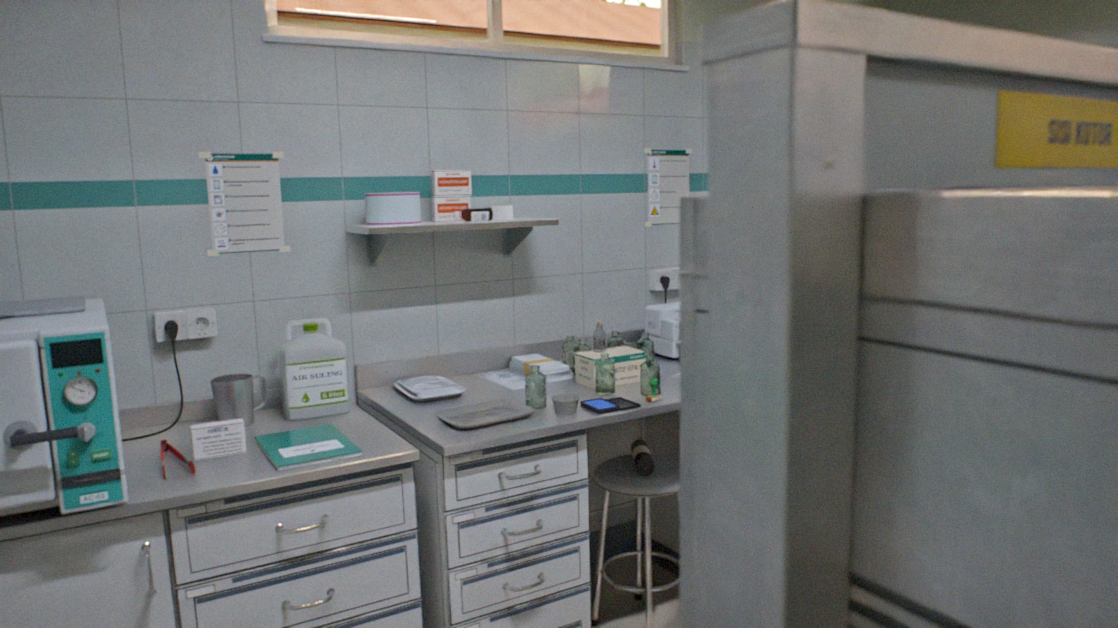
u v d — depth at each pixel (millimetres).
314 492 1969
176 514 1809
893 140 563
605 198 3096
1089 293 420
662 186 3229
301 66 2463
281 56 2429
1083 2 3053
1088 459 428
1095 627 432
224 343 2441
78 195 2197
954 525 502
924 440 515
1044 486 450
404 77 2634
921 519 522
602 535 2762
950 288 489
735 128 537
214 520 1854
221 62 2345
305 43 2450
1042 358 445
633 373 2652
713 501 594
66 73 2148
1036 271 443
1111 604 424
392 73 2612
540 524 2209
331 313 2600
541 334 3018
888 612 552
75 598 1720
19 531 1626
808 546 548
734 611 585
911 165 577
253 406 2344
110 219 2244
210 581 1864
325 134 2525
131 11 2210
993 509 478
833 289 531
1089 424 426
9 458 1563
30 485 1587
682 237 705
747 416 554
